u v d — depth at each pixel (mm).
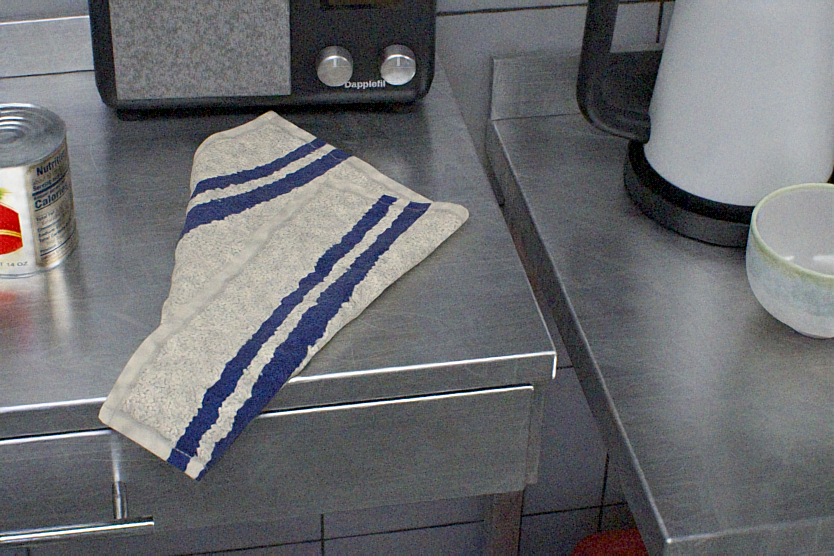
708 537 1059
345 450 1091
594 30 1282
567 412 1695
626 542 1670
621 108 1341
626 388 1171
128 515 1051
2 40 1318
